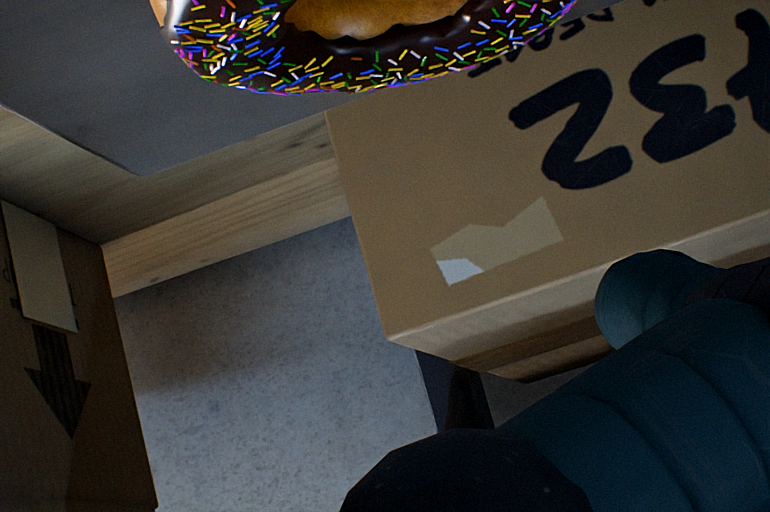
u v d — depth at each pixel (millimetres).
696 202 435
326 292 739
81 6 326
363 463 715
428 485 91
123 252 684
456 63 335
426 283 462
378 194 473
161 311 766
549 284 447
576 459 94
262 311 748
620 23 453
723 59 439
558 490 91
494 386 702
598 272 444
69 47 344
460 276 458
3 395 517
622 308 157
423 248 464
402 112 475
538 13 317
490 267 455
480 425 659
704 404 97
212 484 738
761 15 438
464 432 97
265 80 321
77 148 542
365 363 725
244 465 735
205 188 625
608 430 95
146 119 400
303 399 731
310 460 724
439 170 467
